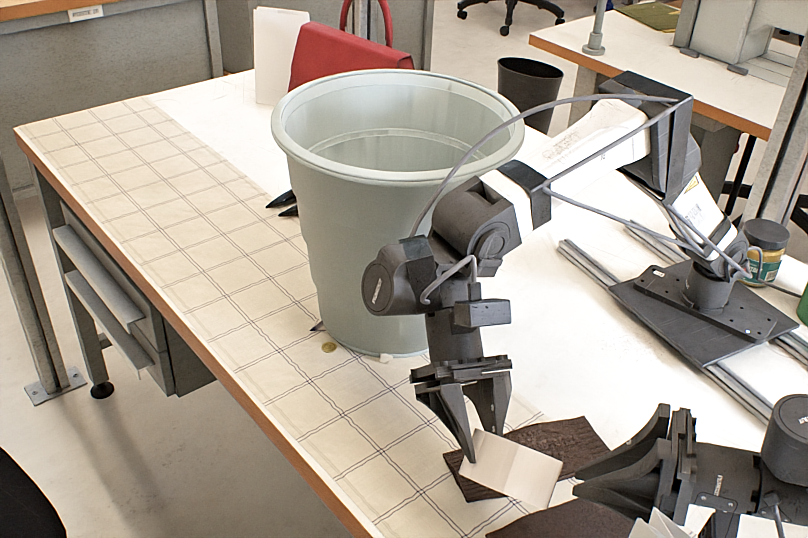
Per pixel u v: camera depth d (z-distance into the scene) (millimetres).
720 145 2102
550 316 1169
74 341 2207
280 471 1860
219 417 1993
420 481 912
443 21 4552
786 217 1369
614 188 1491
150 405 2018
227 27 2935
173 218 1351
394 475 917
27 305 1861
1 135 2414
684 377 1072
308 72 1553
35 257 2526
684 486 671
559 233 1356
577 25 2196
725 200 2976
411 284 764
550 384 1051
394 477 915
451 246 820
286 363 1066
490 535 850
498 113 1036
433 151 1142
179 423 1972
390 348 1065
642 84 836
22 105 2410
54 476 1826
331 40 1506
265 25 1659
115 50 2513
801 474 632
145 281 1214
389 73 1099
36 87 2411
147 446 1908
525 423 991
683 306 1143
